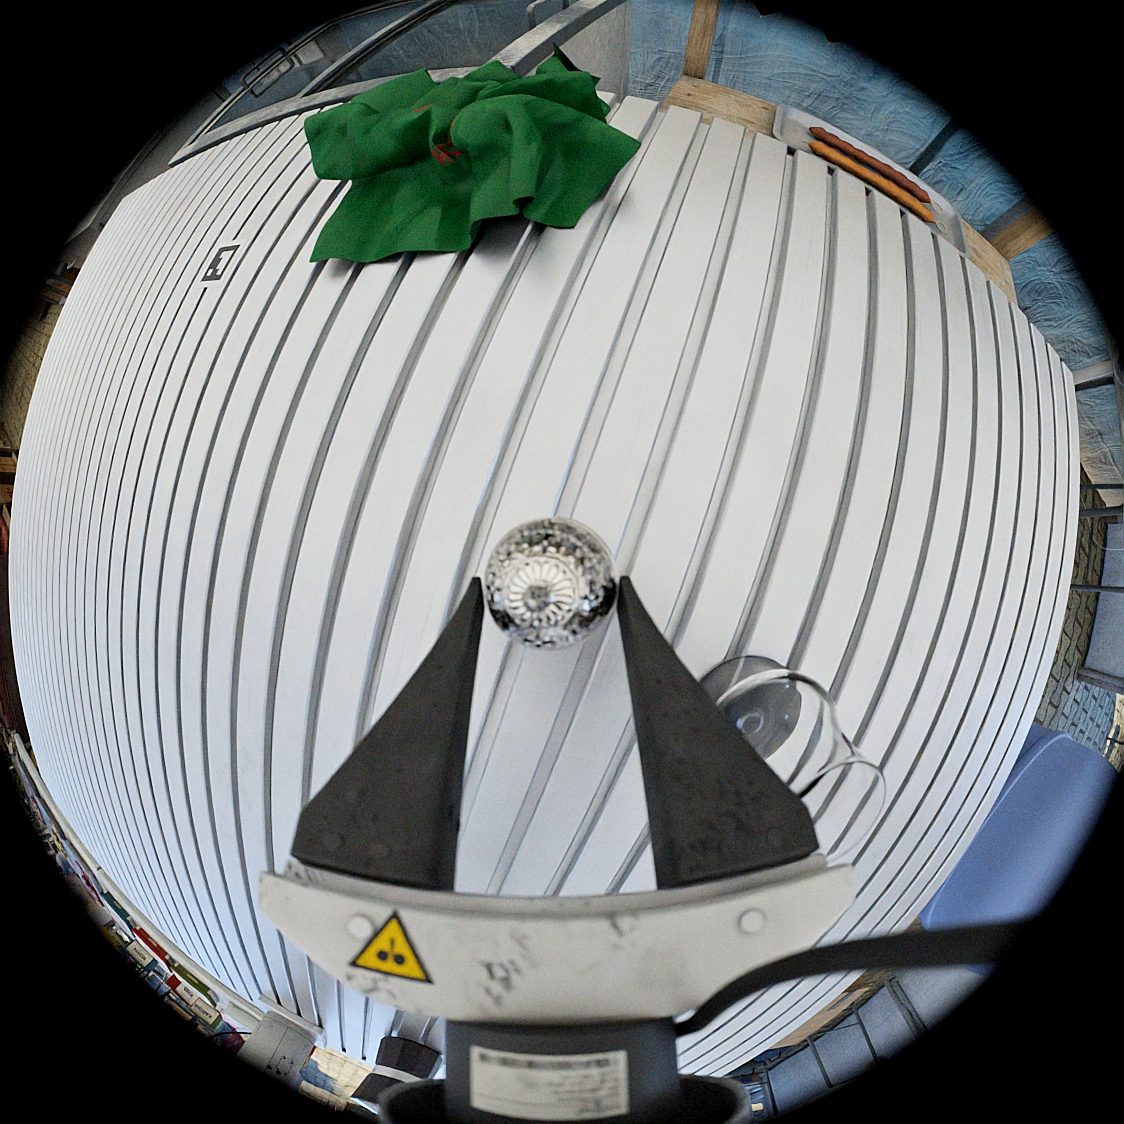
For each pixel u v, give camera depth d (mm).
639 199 205
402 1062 216
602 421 226
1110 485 632
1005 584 205
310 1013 271
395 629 225
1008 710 206
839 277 200
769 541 224
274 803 240
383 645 239
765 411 209
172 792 251
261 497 230
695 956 55
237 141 215
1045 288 461
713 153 198
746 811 83
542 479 217
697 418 211
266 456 226
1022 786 314
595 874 227
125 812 266
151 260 227
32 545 264
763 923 58
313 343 221
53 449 249
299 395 230
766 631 215
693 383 210
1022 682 203
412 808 84
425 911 62
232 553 230
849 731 214
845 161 366
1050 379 188
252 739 237
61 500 249
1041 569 197
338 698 230
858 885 219
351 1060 1437
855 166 366
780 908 60
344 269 217
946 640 207
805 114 365
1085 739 982
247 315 222
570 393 214
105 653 249
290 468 225
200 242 226
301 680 231
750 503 212
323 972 255
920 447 203
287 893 59
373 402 220
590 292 210
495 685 225
